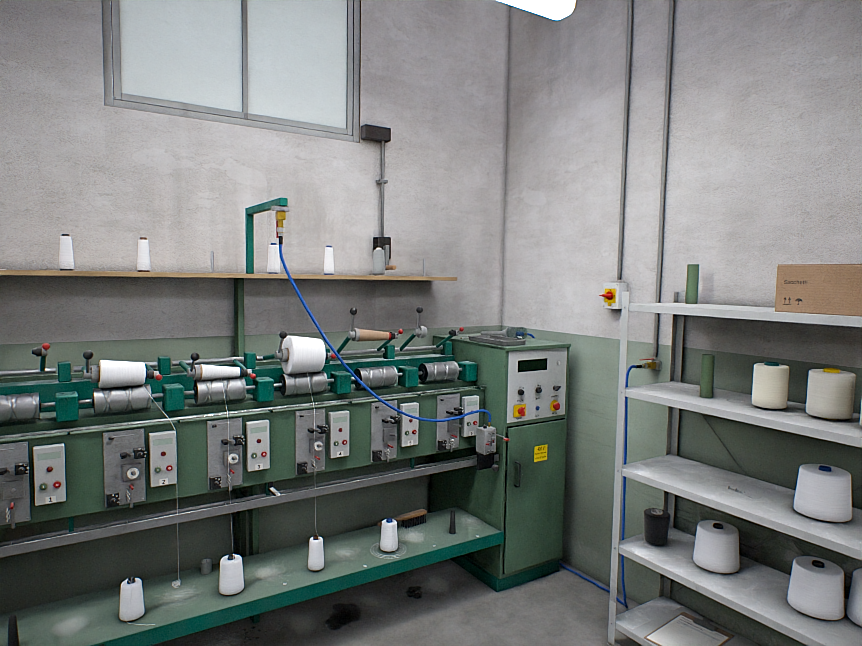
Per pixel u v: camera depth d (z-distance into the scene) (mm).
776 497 2237
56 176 2471
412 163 3370
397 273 3372
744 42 2449
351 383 2981
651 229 2849
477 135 3595
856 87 2119
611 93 3024
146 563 2773
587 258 3189
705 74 2596
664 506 2784
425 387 3004
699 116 2625
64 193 2491
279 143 2958
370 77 3193
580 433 3268
